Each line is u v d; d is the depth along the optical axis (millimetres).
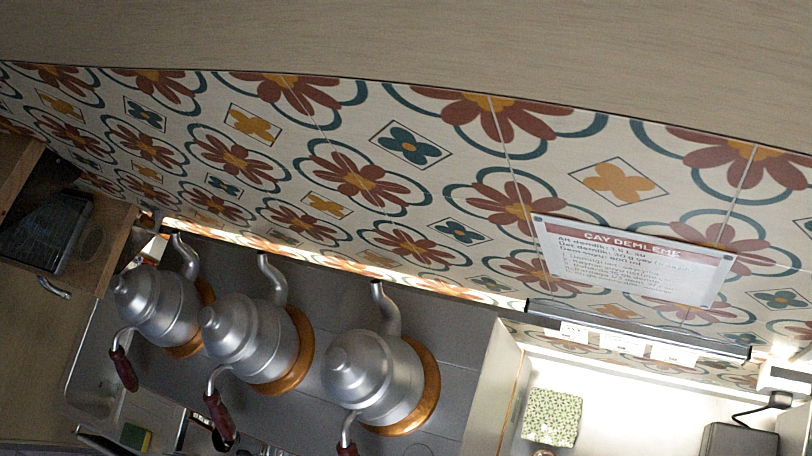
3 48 444
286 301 909
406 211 679
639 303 818
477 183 564
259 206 792
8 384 1172
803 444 998
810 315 705
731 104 369
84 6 358
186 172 716
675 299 751
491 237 700
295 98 467
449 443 836
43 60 458
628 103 395
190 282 863
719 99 367
